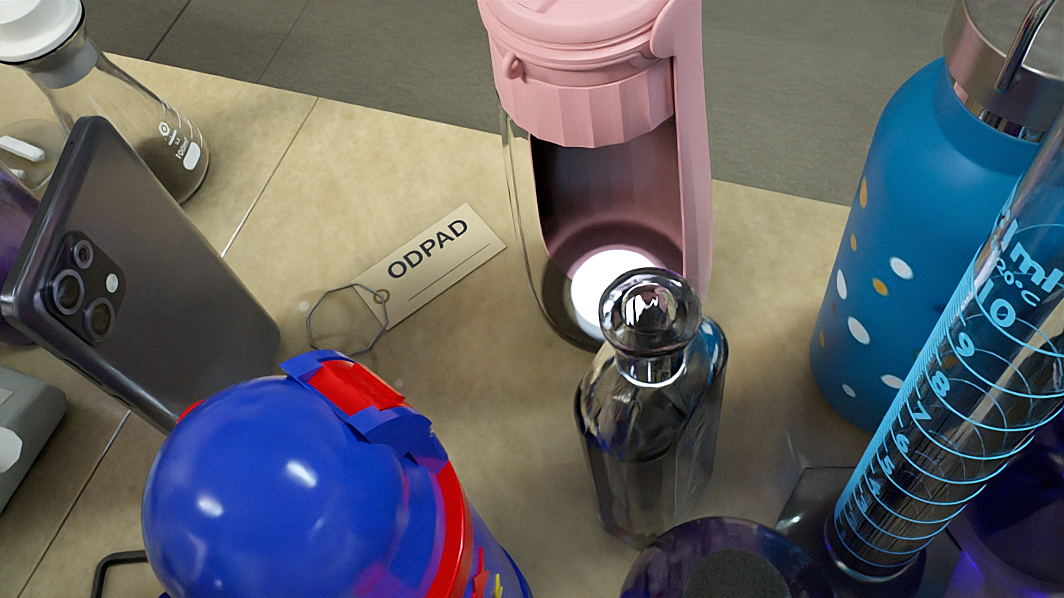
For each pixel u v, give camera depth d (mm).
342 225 455
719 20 1574
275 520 173
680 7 235
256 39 1722
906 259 261
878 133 259
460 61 1617
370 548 185
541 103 259
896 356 303
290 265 447
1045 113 204
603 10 237
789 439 367
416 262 436
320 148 483
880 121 260
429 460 219
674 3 233
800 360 384
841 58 1493
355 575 184
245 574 173
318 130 490
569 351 402
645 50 240
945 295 262
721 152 1434
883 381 321
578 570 354
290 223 461
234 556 173
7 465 144
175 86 523
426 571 209
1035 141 216
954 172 235
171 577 179
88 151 284
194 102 514
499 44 249
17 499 405
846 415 361
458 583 219
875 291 286
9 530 398
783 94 1473
